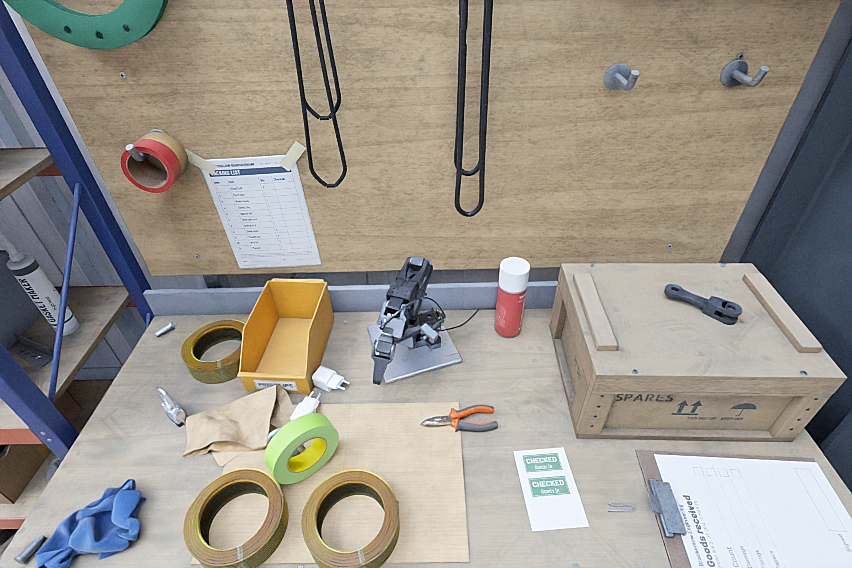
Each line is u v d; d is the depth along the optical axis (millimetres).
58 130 984
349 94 917
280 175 1023
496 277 1542
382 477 892
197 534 768
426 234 1123
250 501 864
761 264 1229
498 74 892
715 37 850
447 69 887
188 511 798
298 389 1040
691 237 1126
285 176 1025
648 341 877
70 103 930
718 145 979
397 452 931
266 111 938
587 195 1055
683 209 1077
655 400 884
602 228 1110
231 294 1217
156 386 1082
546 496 858
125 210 1084
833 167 1050
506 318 1125
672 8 821
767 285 964
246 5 821
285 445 809
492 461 914
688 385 828
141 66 885
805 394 831
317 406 1021
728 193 1050
